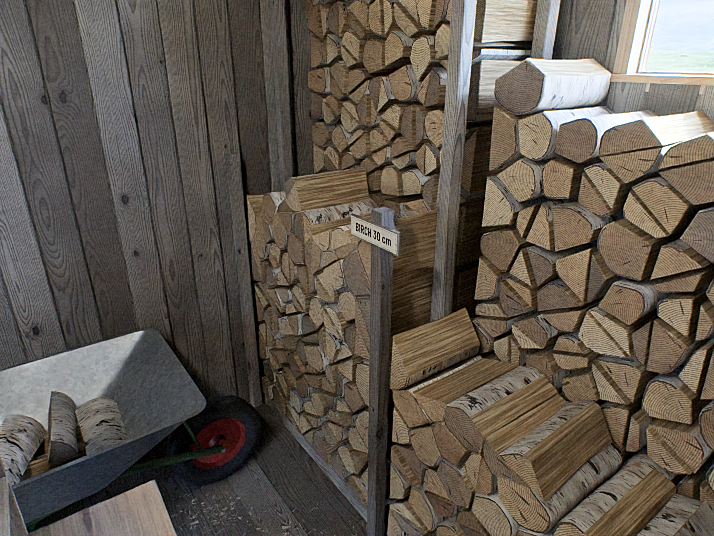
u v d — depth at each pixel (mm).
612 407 1259
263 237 2005
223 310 2254
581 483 1153
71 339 1903
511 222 1387
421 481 1494
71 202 1760
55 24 1568
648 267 1122
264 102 2053
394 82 1643
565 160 1245
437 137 1534
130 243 1917
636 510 1073
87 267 1861
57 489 1396
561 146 1207
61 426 1601
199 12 1800
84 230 1807
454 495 1337
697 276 1030
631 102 1344
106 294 1926
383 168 1882
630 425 1220
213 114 1946
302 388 2045
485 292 1525
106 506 1131
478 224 1573
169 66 1799
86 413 1722
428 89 1519
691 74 1259
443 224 1410
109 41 1667
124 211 1867
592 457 1213
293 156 2213
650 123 1048
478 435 1203
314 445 2077
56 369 1808
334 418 1866
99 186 1790
